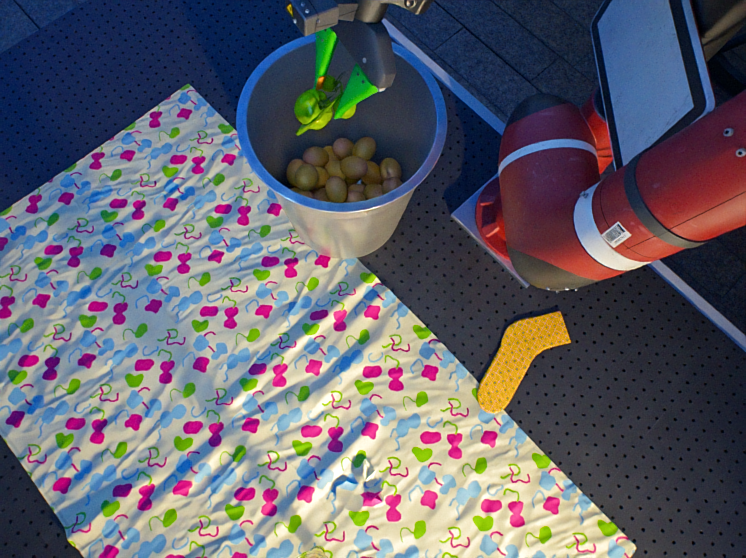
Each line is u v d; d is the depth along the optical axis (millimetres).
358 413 905
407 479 873
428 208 1031
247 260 988
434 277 986
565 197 598
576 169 619
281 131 859
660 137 515
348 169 905
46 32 1143
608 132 621
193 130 1073
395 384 922
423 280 984
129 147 1058
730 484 883
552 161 624
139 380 914
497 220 974
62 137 1063
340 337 945
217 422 893
